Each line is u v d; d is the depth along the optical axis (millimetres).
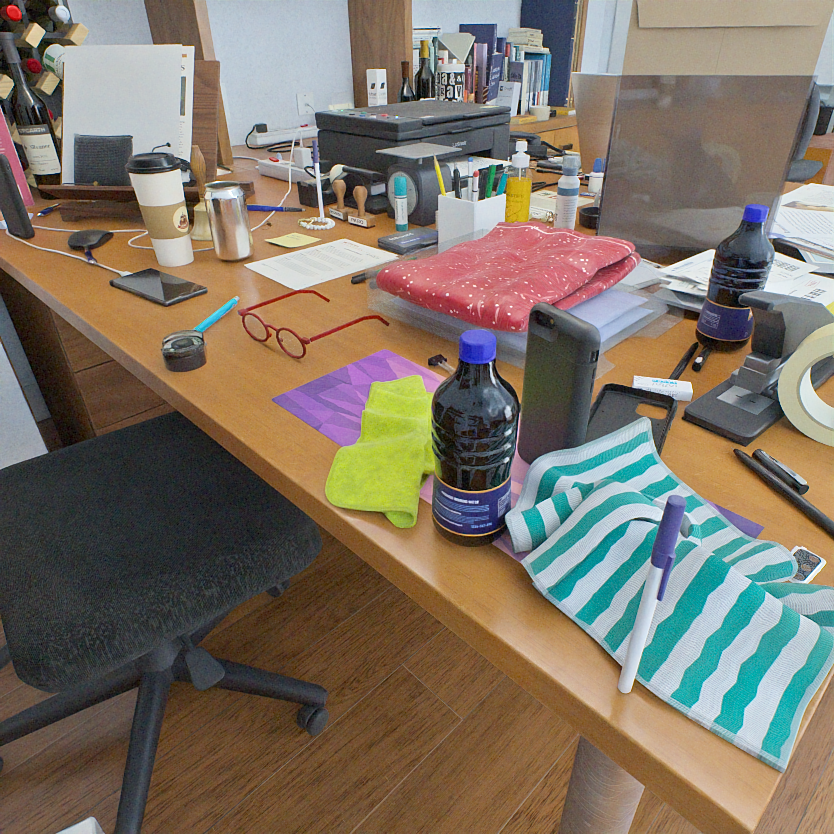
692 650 361
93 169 1219
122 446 1058
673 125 900
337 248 1087
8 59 1336
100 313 860
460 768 1051
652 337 773
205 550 842
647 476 511
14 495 947
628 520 415
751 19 801
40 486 970
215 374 705
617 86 1280
